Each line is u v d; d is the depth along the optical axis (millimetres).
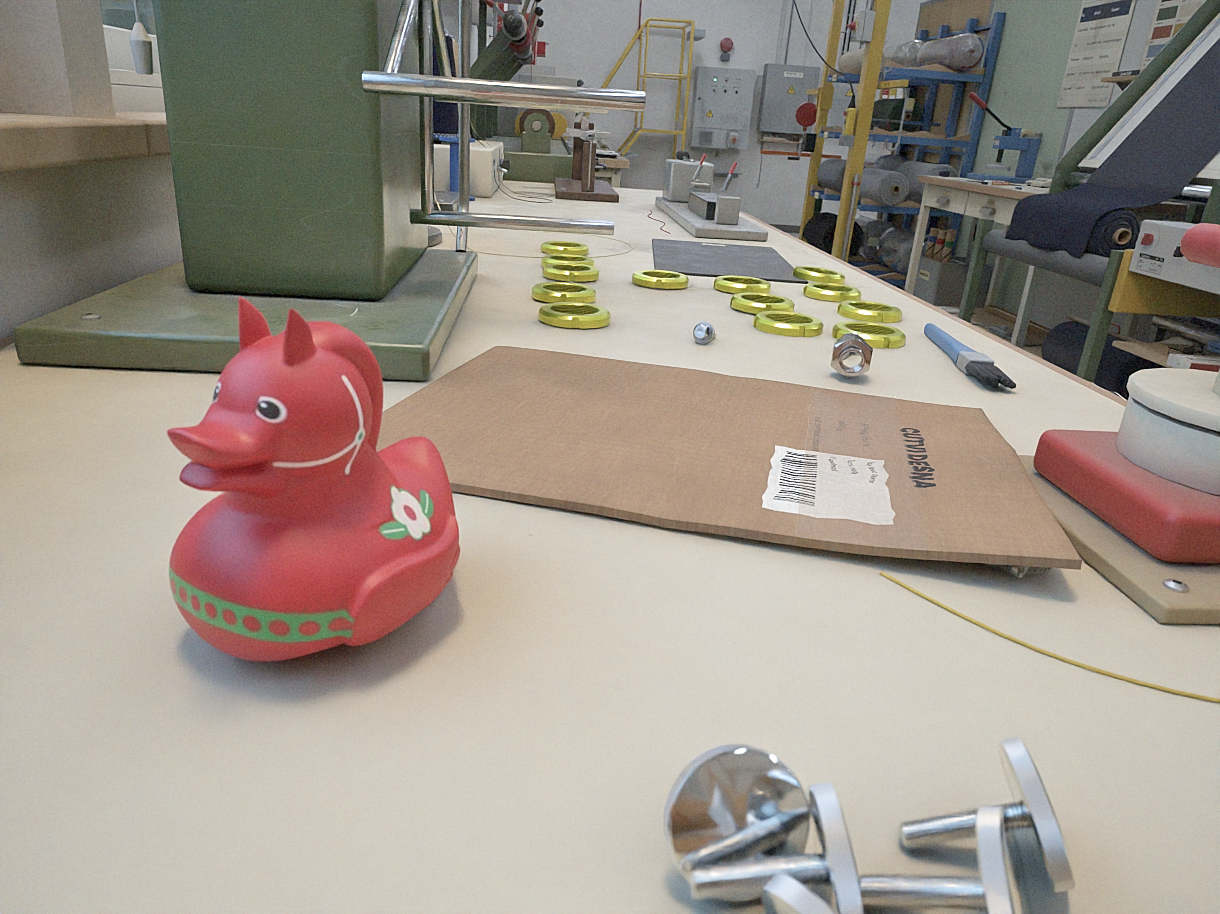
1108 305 2576
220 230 521
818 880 155
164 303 506
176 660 225
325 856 170
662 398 449
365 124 505
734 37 8626
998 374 530
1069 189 3119
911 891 161
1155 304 2543
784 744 210
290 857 169
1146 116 3039
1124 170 2955
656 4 8462
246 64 488
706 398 456
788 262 997
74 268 580
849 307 713
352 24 484
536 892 165
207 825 175
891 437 415
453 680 225
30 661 220
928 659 249
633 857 175
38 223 537
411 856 171
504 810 184
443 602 260
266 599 204
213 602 208
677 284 777
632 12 8474
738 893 157
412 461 261
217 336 449
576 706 218
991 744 215
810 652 248
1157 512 300
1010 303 4777
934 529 310
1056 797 199
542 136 1978
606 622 256
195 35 481
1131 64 3852
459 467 347
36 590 251
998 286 4818
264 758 194
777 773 167
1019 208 3102
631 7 8456
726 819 165
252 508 213
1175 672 251
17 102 567
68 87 565
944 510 327
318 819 178
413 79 412
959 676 242
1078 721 227
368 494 226
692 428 409
